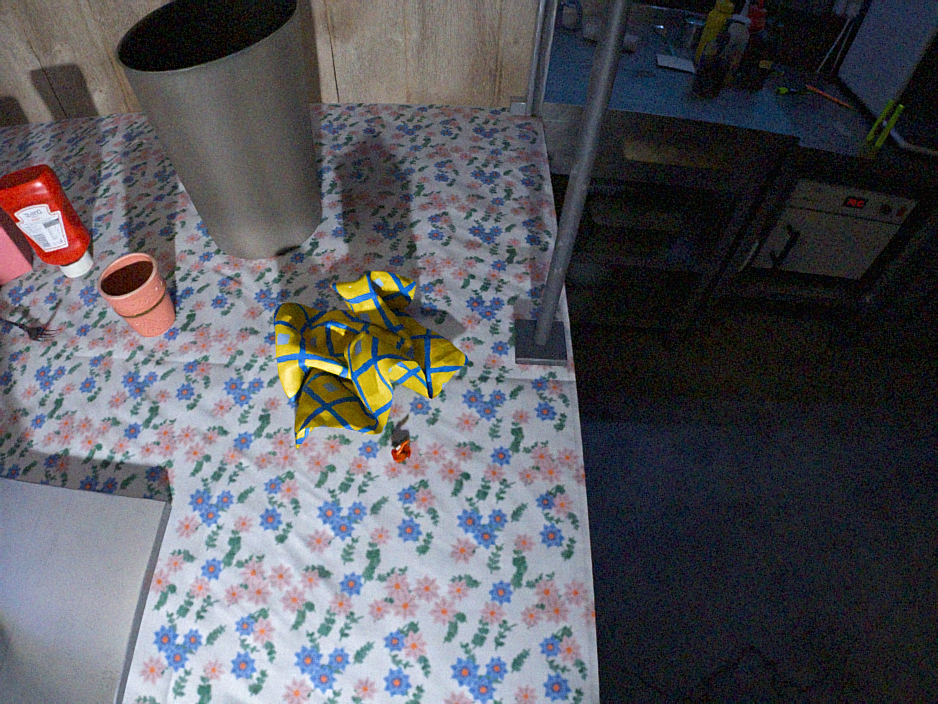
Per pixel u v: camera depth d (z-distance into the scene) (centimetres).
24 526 44.7
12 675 36.6
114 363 58.5
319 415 50.8
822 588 125.1
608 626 121.4
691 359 169.7
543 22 77.6
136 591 42.2
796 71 135.0
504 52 85.0
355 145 85.3
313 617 43.5
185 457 51.9
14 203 54.7
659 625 121.2
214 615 43.0
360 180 79.4
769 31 101.8
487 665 41.6
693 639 118.9
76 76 86.6
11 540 43.7
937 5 91.6
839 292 154.0
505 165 82.6
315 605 44.1
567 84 106.7
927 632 115.7
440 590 45.3
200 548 46.5
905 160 109.4
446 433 54.6
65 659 38.0
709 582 127.3
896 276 141.2
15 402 54.7
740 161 108.7
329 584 45.3
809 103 122.2
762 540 133.7
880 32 112.4
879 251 142.5
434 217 74.4
